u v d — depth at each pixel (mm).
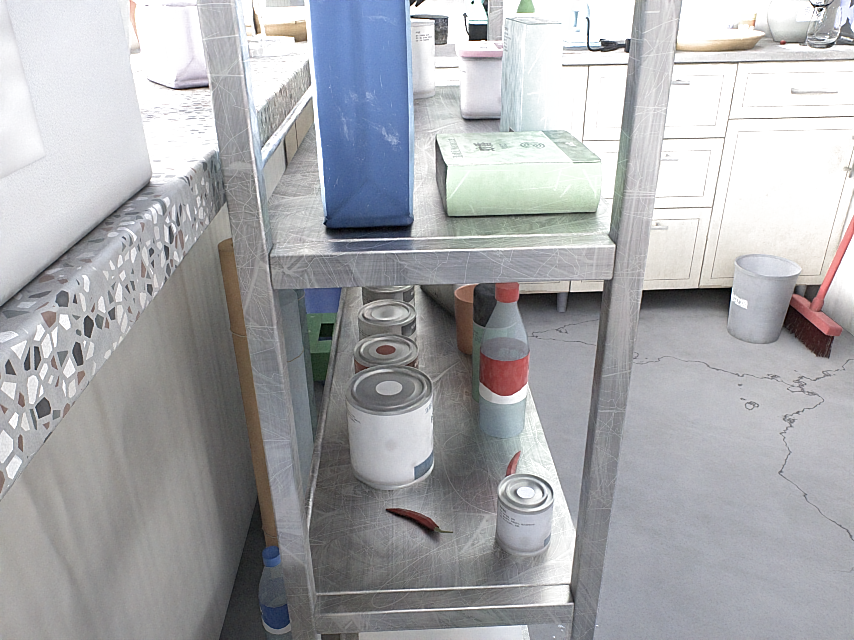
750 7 2343
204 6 430
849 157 2145
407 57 494
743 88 2036
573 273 523
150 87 791
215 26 436
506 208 573
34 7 286
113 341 318
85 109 330
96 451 778
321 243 526
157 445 966
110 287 317
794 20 2152
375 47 485
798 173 2161
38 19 289
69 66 315
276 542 1272
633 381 1996
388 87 498
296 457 605
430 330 1216
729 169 2146
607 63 1977
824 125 2096
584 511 637
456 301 1103
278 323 540
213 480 1232
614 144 2096
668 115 2063
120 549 834
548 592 699
